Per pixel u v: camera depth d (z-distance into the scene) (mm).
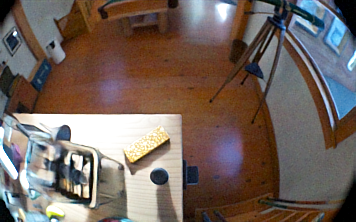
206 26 2244
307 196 449
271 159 1126
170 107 1447
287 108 949
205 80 1603
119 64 1792
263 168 1094
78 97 1562
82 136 360
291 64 820
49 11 1402
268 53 1162
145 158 333
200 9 2720
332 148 342
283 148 970
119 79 1657
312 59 573
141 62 1782
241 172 1104
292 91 862
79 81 1701
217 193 1031
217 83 1580
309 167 555
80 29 2415
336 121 359
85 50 2090
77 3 1642
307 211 221
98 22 2737
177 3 1424
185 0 3130
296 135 800
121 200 278
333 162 296
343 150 220
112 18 1478
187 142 1271
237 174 1099
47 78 1859
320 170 415
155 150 342
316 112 562
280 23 513
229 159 1174
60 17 1944
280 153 1007
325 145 419
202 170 1143
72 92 1612
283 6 396
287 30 788
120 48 1981
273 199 701
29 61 1381
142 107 1456
